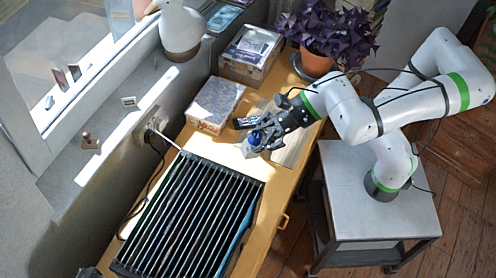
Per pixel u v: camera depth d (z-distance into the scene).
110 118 1.277
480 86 0.919
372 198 1.482
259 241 1.323
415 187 1.498
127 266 0.997
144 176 1.626
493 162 1.891
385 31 2.049
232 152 1.447
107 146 1.235
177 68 1.362
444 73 1.012
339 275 1.929
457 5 1.675
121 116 1.280
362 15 1.309
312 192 1.842
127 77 1.348
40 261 1.204
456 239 2.009
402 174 1.293
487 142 1.817
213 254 1.046
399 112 0.966
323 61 1.452
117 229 1.322
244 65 1.462
